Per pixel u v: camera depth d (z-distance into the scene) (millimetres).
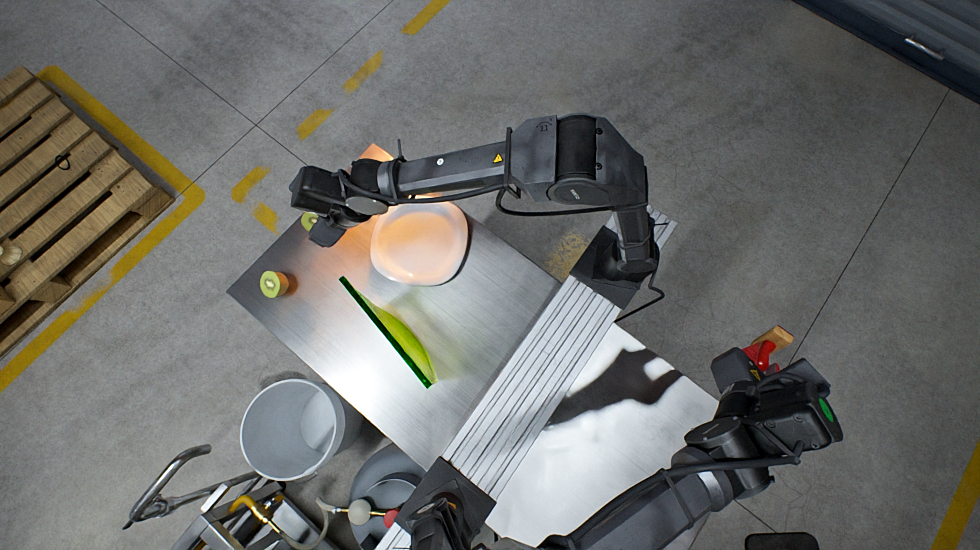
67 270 1750
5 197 1709
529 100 2007
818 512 1535
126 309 1727
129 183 1726
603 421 764
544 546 336
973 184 1898
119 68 2048
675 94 2020
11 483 1549
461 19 2135
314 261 843
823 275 1779
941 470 1575
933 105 2011
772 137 1958
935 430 1613
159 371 1661
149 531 1509
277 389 1337
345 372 785
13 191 1718
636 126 1971
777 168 1915
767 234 1828
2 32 2105
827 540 1511
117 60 2060
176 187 1876
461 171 462
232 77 2035
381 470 1224
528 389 746
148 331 1703
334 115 1980
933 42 1970
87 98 2001
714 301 1747
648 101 2008
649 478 346
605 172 416
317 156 1921
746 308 1739
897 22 1998
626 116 1985
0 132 1791
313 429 1602
